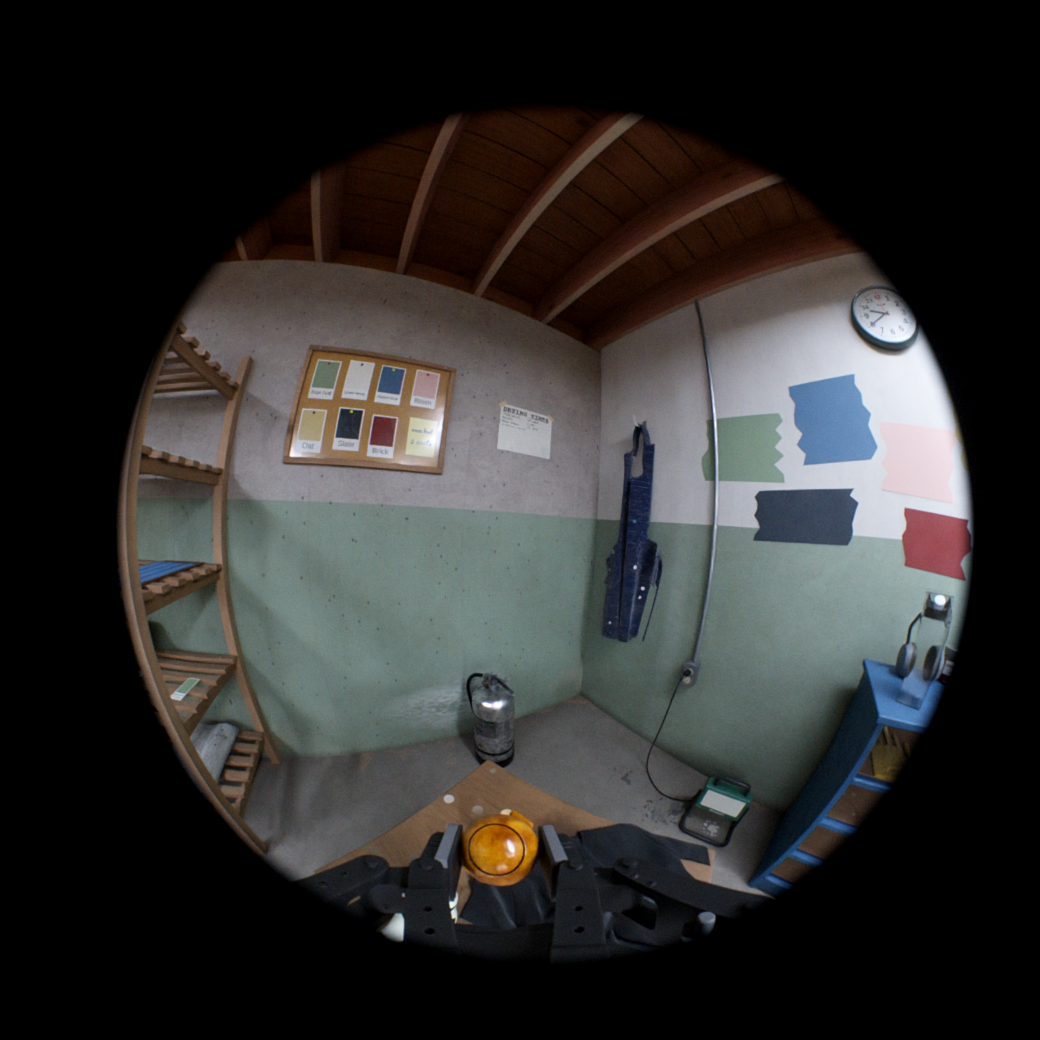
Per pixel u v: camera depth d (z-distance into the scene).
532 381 1.170
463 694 1.082
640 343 1.168
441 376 0.920
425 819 0.232
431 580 0.986
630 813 0.654
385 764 0.778
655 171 0.358
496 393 1.074
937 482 0.218
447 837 0.064
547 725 1.221
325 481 0.732
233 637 0.500
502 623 1.180
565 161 0.344
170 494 0.344
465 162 0.358
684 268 0.828
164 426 0.283
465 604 1.074
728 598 0.851
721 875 0.299
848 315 0.346
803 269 0.411
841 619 0.491
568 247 0.833
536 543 1.254
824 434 0.539
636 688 1.175
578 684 1.506
